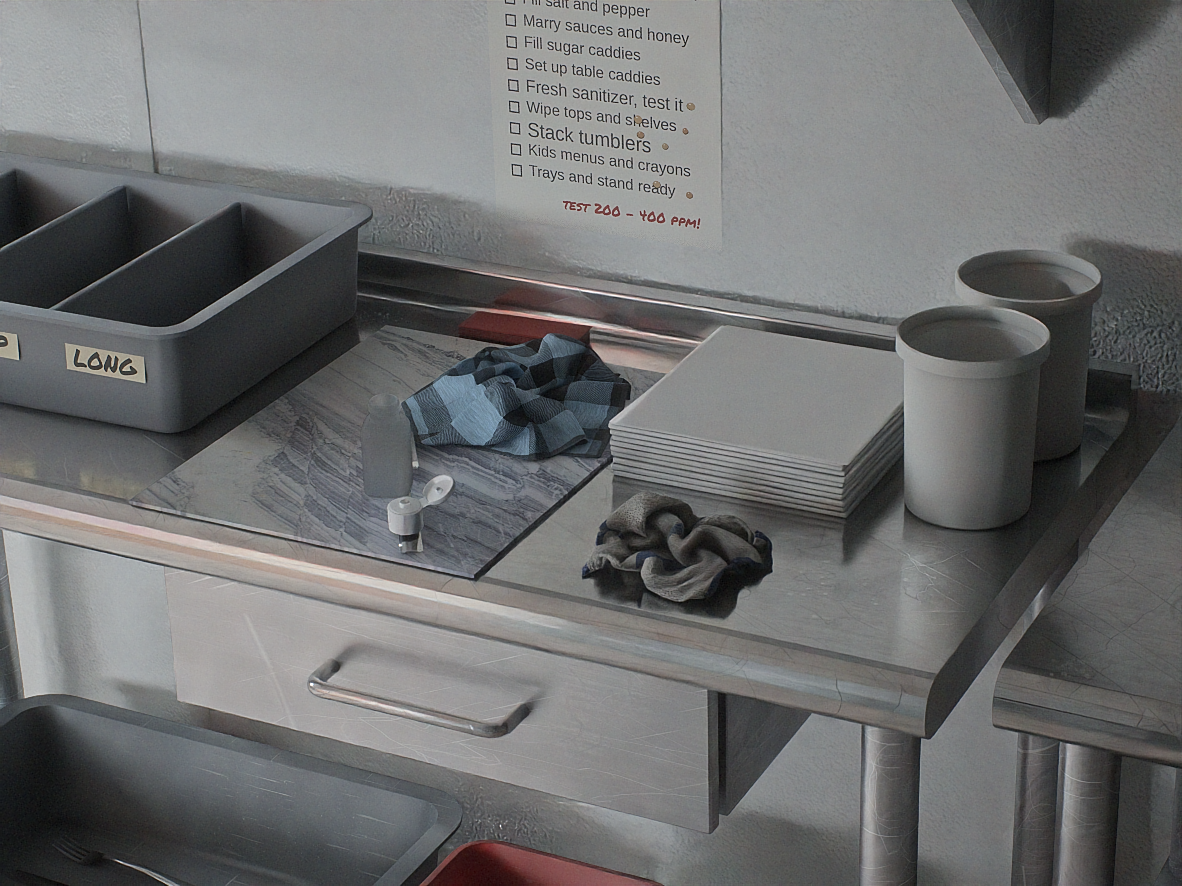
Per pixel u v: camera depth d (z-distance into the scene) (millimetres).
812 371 2088
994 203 2114
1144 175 2048
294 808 2604
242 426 2118
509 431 2055
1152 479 1948
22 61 2513
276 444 2085
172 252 2267
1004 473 1909
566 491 1995
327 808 2585
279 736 2703
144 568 2698
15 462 2077
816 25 2125
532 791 2576
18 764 2701
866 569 1875
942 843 2379
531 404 2066
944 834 2374
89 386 2125
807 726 2397
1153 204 2054
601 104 2242
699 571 1852
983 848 2360
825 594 1843
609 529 1908
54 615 2784
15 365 2151
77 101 2502
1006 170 2099
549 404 2070
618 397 2120
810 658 1769
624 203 2270
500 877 2366
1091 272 2026
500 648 1909
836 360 2106
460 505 1978
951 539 1914
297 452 2071
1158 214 2055
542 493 1993
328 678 1975
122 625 2744
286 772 2595
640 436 2002
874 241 2176
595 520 1957
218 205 2368
